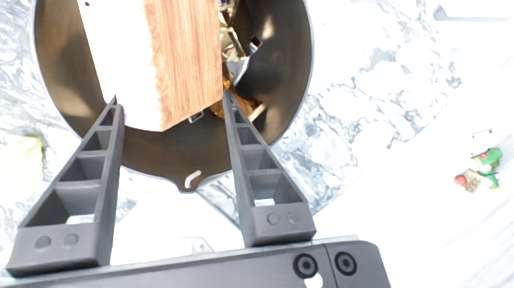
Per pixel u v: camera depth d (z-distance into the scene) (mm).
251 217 114
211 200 705
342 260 104
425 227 2021
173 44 134
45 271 95
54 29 357
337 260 104
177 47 136
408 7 632
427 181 1875
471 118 1765
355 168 755
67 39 384
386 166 1767
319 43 622
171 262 104
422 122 745
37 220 102
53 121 573
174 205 670
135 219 663
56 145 590
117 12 122
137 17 118
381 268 108
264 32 524
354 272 102
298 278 97
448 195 1955
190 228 700
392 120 726
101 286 86
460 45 1393
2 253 649
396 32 647
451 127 1759
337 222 1848
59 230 97
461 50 1588
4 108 548
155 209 664
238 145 140
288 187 130
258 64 563
